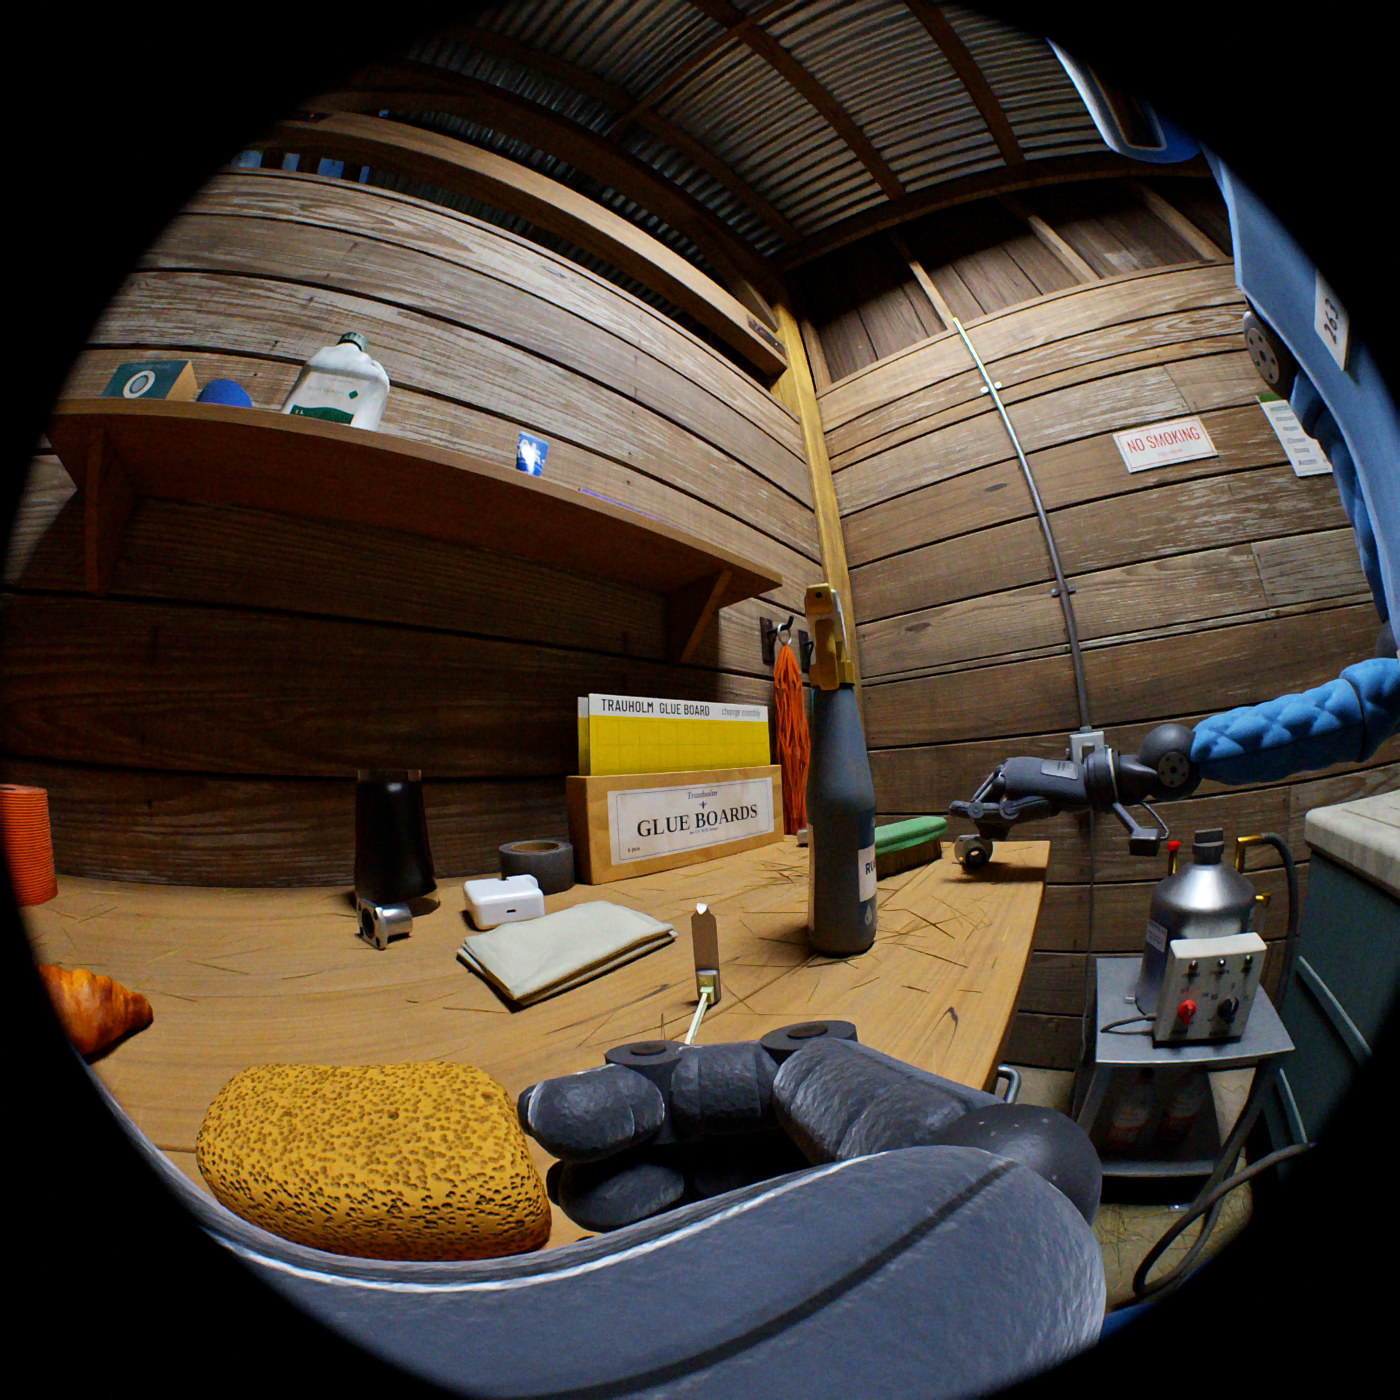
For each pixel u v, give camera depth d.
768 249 1.585
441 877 0.456
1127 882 0.729
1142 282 0.511
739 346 1.287
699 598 0.737
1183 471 0.608
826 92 0.527
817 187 1.101
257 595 0.312
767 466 1.133
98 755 0.131
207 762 0.255
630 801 0.521
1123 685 0.781
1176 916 0.420
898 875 0.441
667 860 0.546
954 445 1.094
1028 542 0.958
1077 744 0.828
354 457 0.299
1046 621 0.930
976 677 1.068
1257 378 0.342
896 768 1.224
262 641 0.319
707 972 0.217
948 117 0.505
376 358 0.398
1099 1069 0.380
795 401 1.370
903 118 0.586
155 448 0.129
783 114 0.690
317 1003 0.142
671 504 0.838
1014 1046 0.835
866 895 0.268
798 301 1.564
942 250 1.095
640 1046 0.060
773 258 1.606
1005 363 0.936
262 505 0.301
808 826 0.293
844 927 0.262
